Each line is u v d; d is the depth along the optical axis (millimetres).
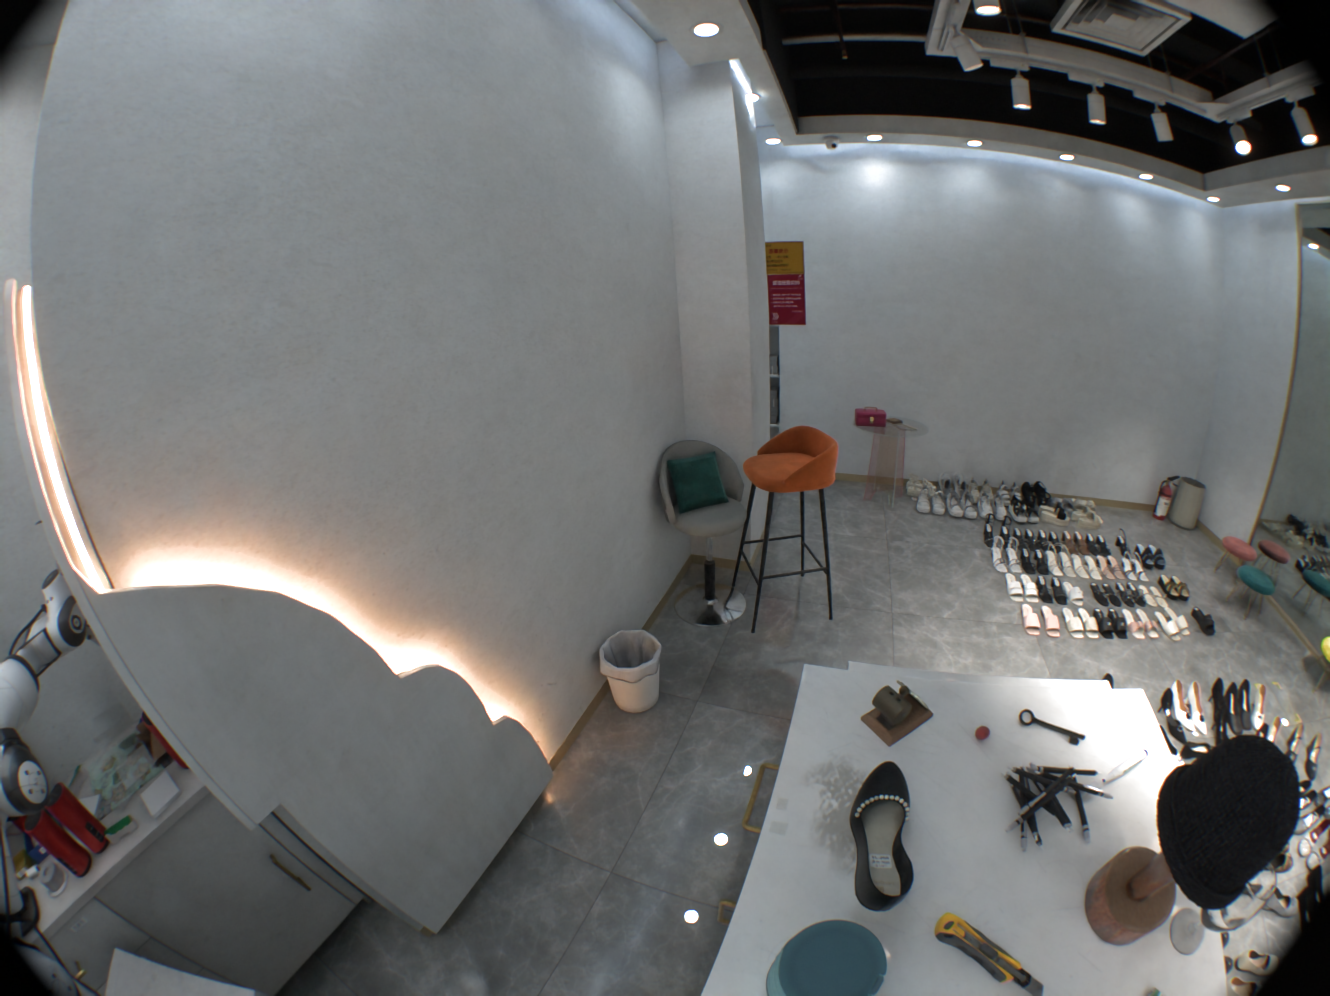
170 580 443
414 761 846
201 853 493
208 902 455
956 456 3296
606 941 900
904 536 2828
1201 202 1470
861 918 348
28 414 229
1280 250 881
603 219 1485
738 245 1980
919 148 2488
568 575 1526
